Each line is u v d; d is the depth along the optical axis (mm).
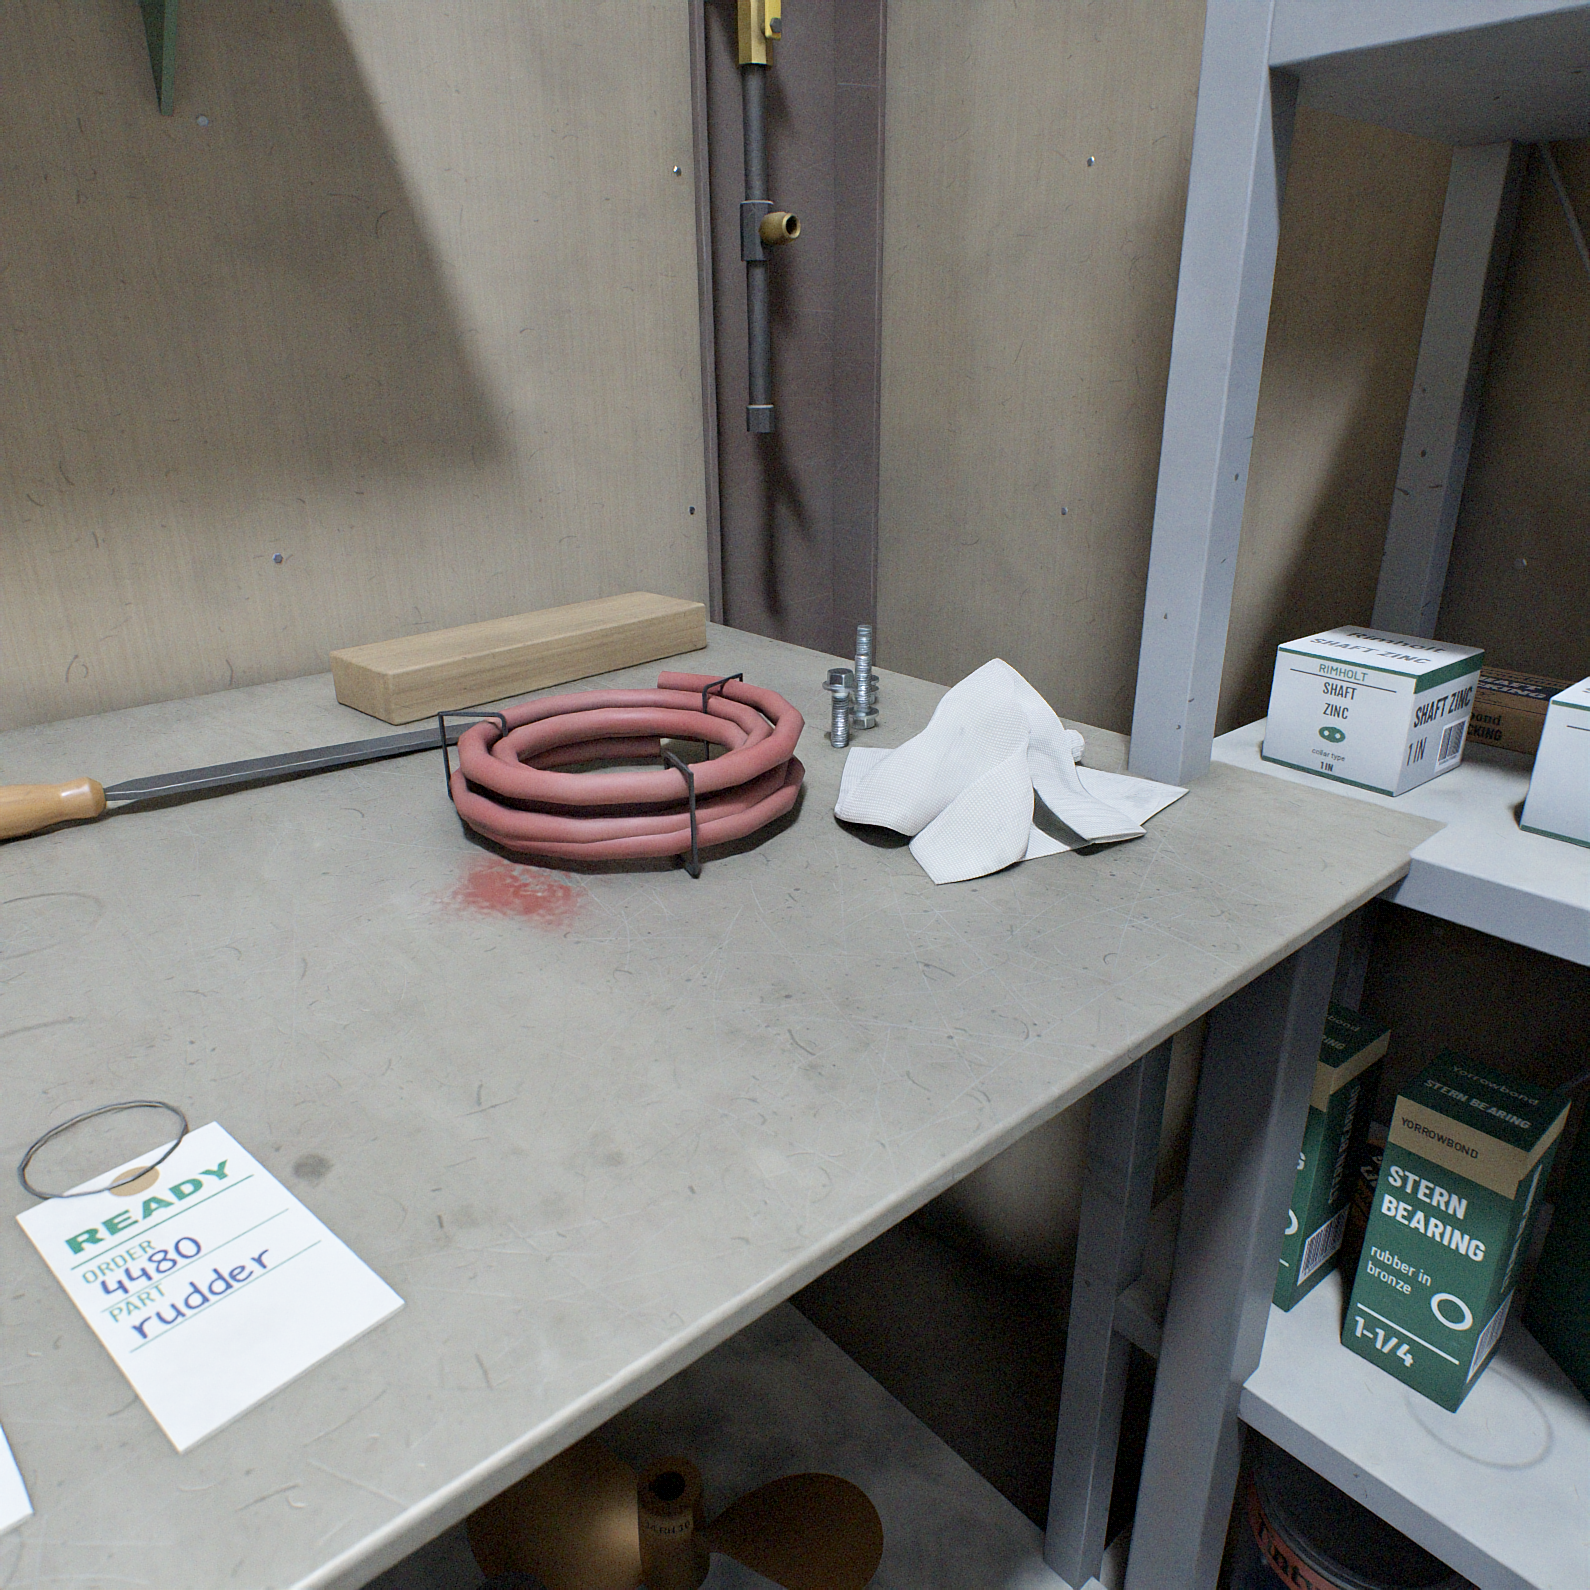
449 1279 319
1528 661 835
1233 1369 726
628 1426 1083
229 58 785
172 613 856
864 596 1341
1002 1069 410
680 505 1132
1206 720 673
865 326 1236
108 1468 265
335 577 929
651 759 725
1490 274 768
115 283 777
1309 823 618
